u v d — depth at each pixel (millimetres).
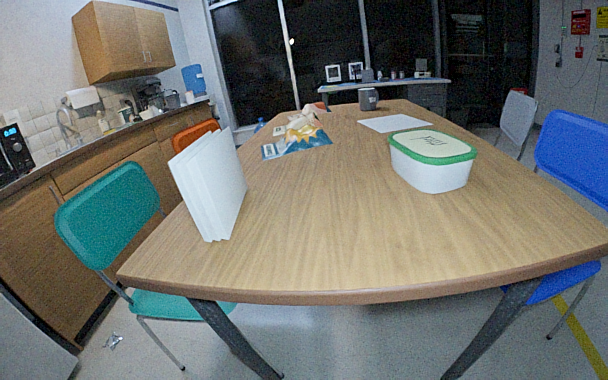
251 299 233
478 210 275
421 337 746
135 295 559
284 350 798
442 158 293
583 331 496
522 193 284
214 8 2464
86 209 466
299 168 498
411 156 329
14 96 743
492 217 256
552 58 1919
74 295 783
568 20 1456
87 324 860
